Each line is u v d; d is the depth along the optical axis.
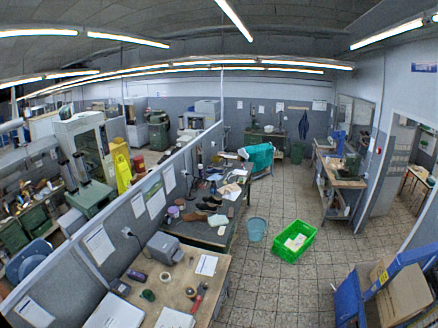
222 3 0.994
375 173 2.138
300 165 4.958
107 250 0.953
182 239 1.675
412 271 0.664
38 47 2.350
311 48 4.503
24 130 2.854
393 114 1.781
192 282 1.077
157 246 1.207
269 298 1.527
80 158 1.178
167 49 5.378
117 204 1.120
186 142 2.817
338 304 1.121
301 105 5.008
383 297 0.667
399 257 0.652
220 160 3.197
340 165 2.972
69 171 1.026
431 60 0.967
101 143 2.924
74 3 1.464
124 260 1.108
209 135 3.113
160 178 1.747
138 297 0.839
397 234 2.048
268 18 3.447
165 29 4.048
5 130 1.115
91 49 4.526
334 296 1.288
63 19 1.766
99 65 6.176
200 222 1.728
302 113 5.062
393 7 1.392
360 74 2.793
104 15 2.303
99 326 0.444
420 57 1.135
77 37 2.941
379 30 1.158
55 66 5.337
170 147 6.138
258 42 4.776
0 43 0.914
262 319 1.253
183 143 2.834
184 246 1.440
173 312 0.723
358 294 0.917
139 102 5.629
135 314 0.670
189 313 0.805
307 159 5.206
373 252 1.883
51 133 2.254
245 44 4.867
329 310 1.217
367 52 2.420
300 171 4.621
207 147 3.056
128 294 0.836
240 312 1.354
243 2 2.639
